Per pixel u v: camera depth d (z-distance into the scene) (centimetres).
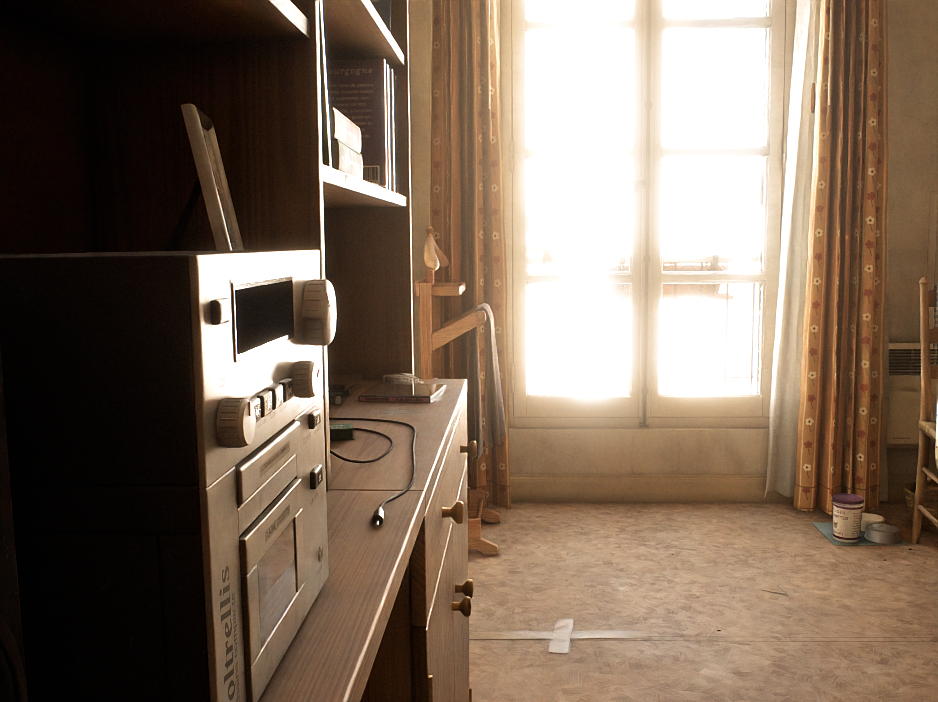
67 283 43.6
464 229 354.1
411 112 369.4
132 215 97.6
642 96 365.9
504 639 251.2
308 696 54.7
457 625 153.2
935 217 363.6
